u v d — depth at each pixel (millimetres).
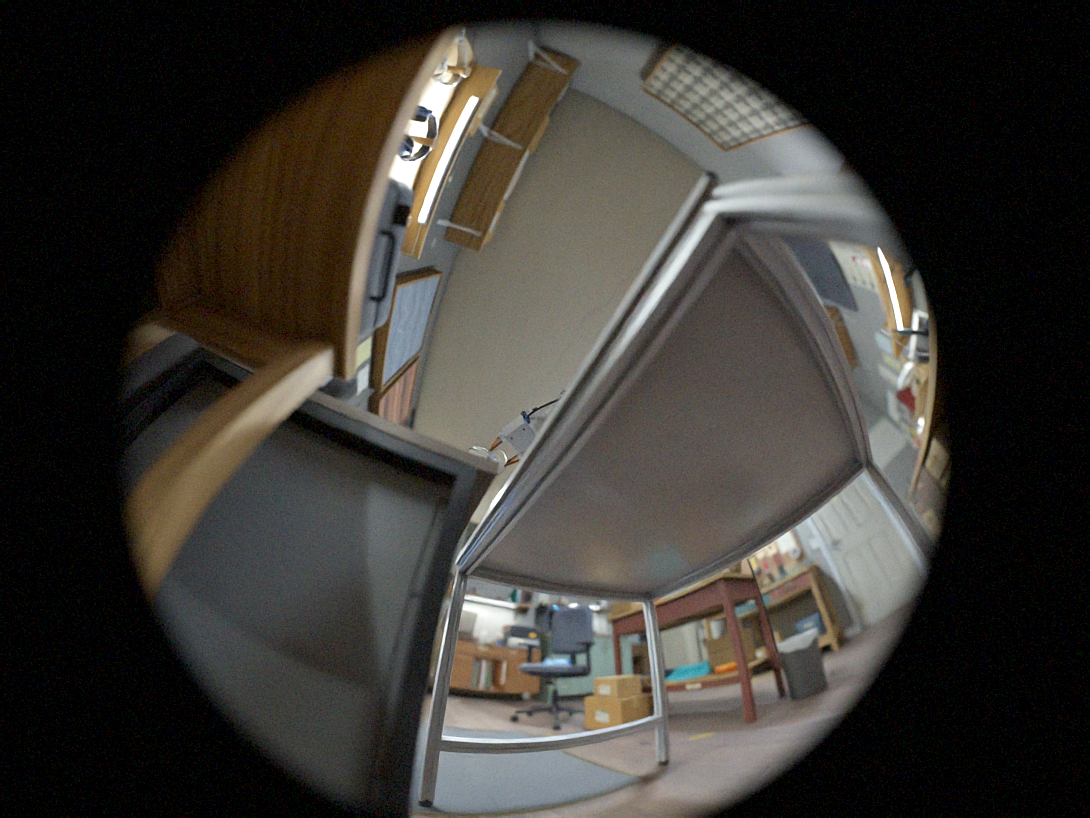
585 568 751
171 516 66
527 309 1785
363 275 213
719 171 849
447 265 1469
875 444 1297
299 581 182
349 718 116
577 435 351
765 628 972
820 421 328
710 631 2077
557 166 1096
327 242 168
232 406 131
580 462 429
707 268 189
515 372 2145
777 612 1776
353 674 150
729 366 291
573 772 456
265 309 205
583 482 463
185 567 102
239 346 177
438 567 246
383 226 217
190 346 201
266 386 162
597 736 475
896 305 374
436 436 2680
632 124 829
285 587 169
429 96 311
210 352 231
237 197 100
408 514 305
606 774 417
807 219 77
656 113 648
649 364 305
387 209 203
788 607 1685
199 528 135
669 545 641
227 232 124
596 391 296
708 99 352
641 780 336
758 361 279
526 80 539
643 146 927
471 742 382
